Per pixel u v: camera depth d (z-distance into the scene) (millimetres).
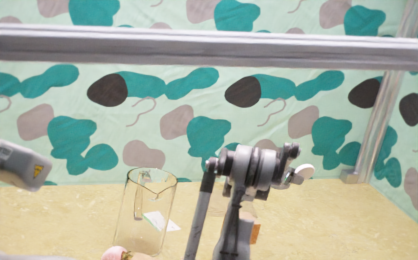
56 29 992
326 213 2264
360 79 2324
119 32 1016
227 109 2236
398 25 2290
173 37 1025
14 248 1919
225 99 2222
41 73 2039
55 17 1992
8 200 2083
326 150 2388
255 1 2132
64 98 2083
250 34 1076
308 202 2299
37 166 1260
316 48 1085
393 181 2364
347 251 2120
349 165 2434
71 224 2036
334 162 2414
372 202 2353
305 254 2080
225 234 1455
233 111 2244
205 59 1044
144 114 2168
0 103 2039
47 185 2167
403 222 2285
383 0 2243
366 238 2187
